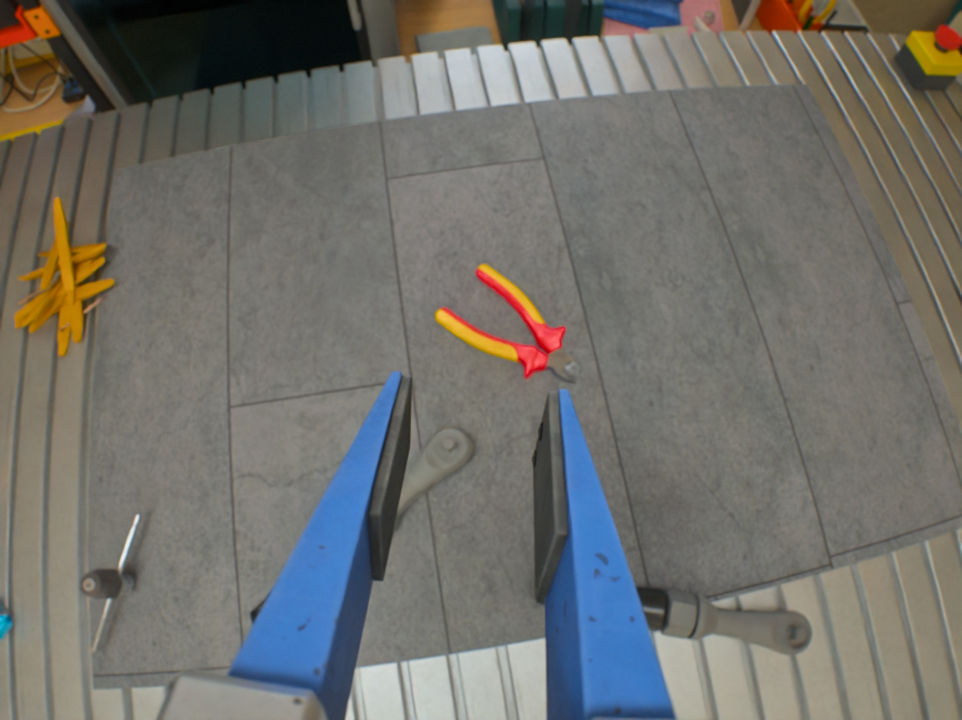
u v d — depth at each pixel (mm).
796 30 991
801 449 538
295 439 543
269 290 597
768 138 670
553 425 99
